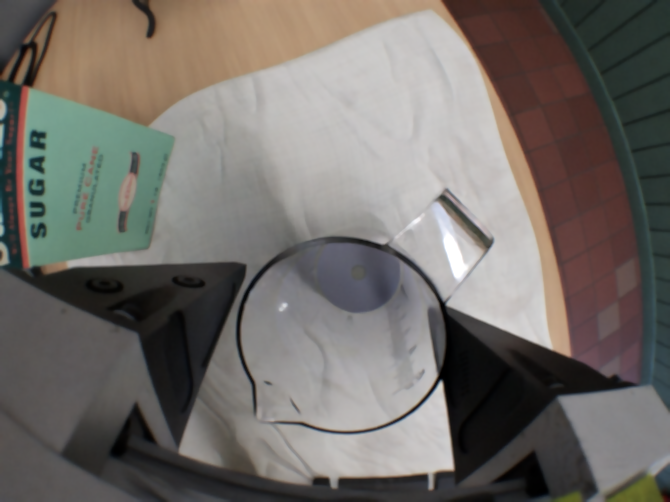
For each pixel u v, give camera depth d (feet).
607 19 1.922
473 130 0.586
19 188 0.280
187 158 0.663
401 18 0.572
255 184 0.652
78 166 0.393
